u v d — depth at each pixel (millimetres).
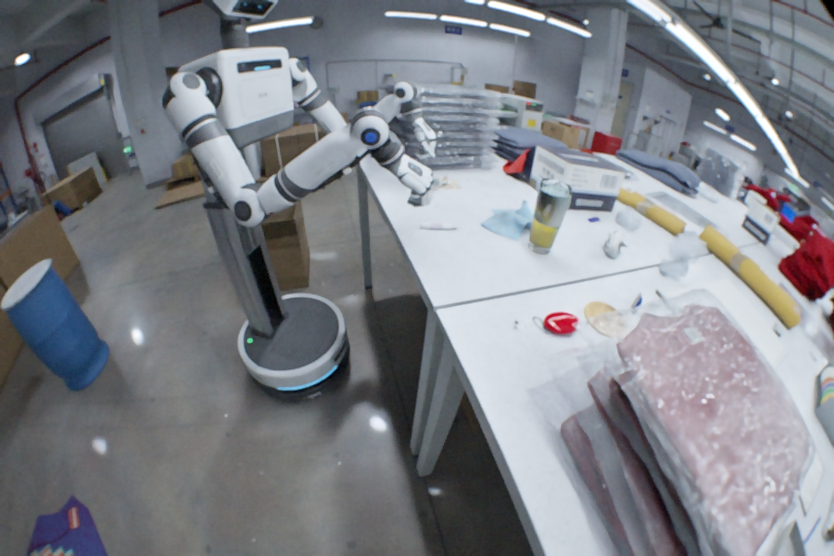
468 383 428
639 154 1557
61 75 3227
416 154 916
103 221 3323
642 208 887
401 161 566
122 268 2273
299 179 540
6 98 2410
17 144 3511
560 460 318
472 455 1151
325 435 1233
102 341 1522
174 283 2060
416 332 1685
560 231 758
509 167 1170
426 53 5939
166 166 4023
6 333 1241
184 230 2745
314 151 515
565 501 276
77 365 1206
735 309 484
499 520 930
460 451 1168
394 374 1478
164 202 3396
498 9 5225
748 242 881
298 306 1473
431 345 658
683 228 799
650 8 694
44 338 978
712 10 1765
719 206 1276
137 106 3178
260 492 1019
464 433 1231
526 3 4964
